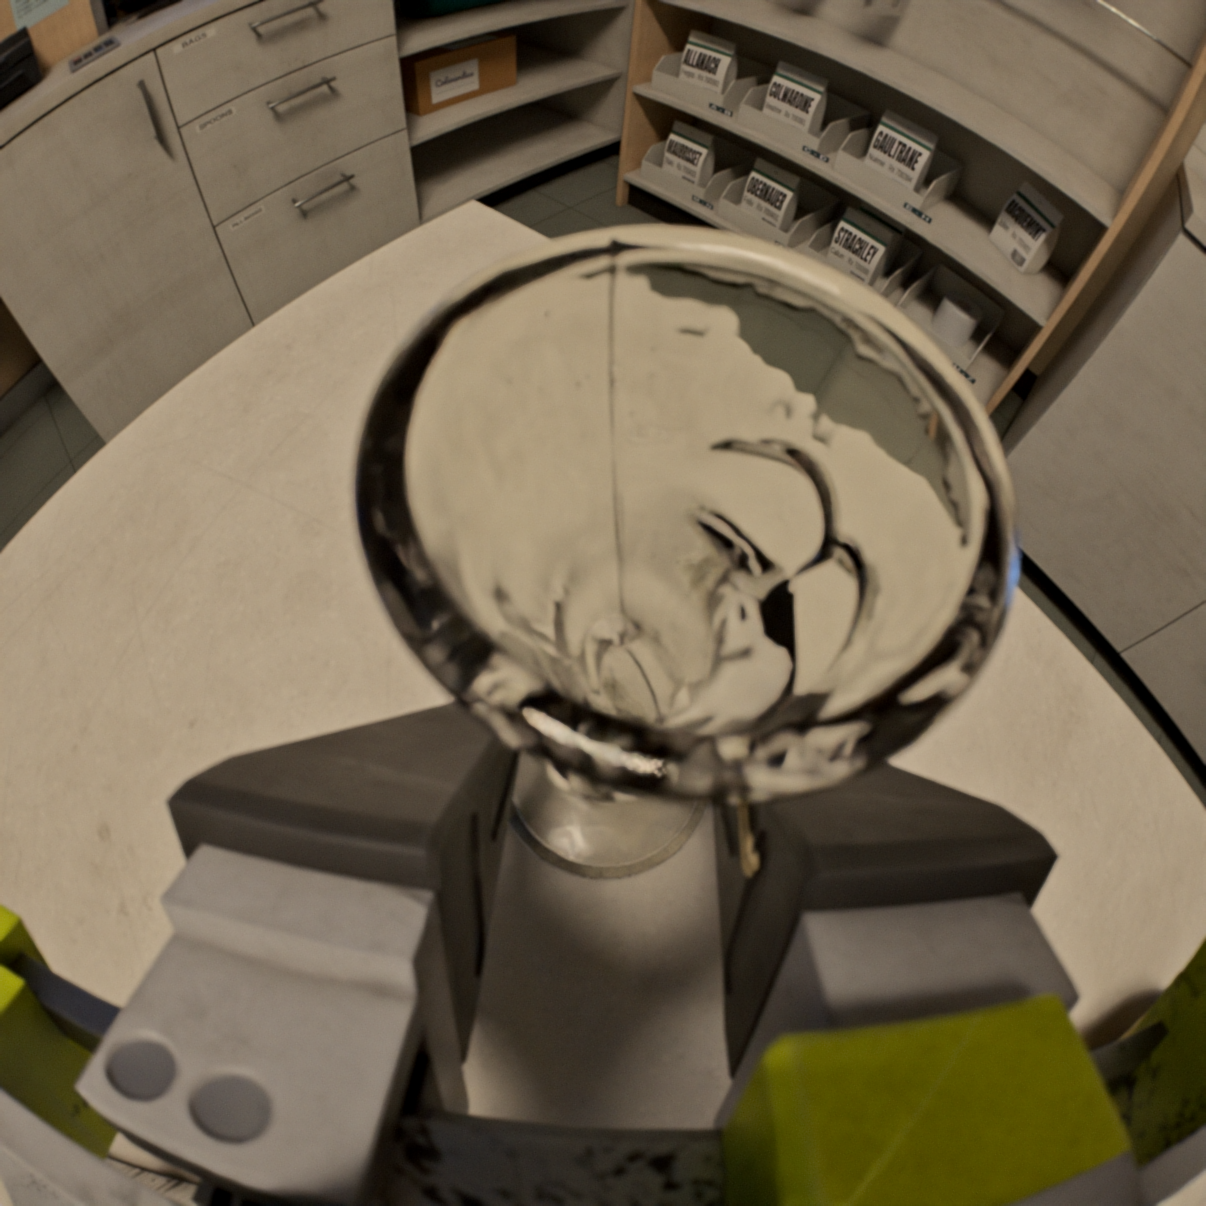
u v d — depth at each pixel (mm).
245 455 183
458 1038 56
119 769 142
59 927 121
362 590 167
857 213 1265
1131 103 643
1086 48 621
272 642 160
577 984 132
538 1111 118
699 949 136
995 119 860
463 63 1217
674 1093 121
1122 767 156
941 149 1125
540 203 1664
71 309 845
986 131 807
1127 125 695
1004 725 160
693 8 989
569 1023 128
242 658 157
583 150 1632
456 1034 55
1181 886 139
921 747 157
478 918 70
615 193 1706
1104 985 127
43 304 781
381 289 214
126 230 832
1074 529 1012
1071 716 162
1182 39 392
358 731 74
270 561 169
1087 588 1064
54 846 130
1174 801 151
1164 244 565
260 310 1251
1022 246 1034
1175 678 965
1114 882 141
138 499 175
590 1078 122
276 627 161
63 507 173
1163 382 679
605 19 1324
